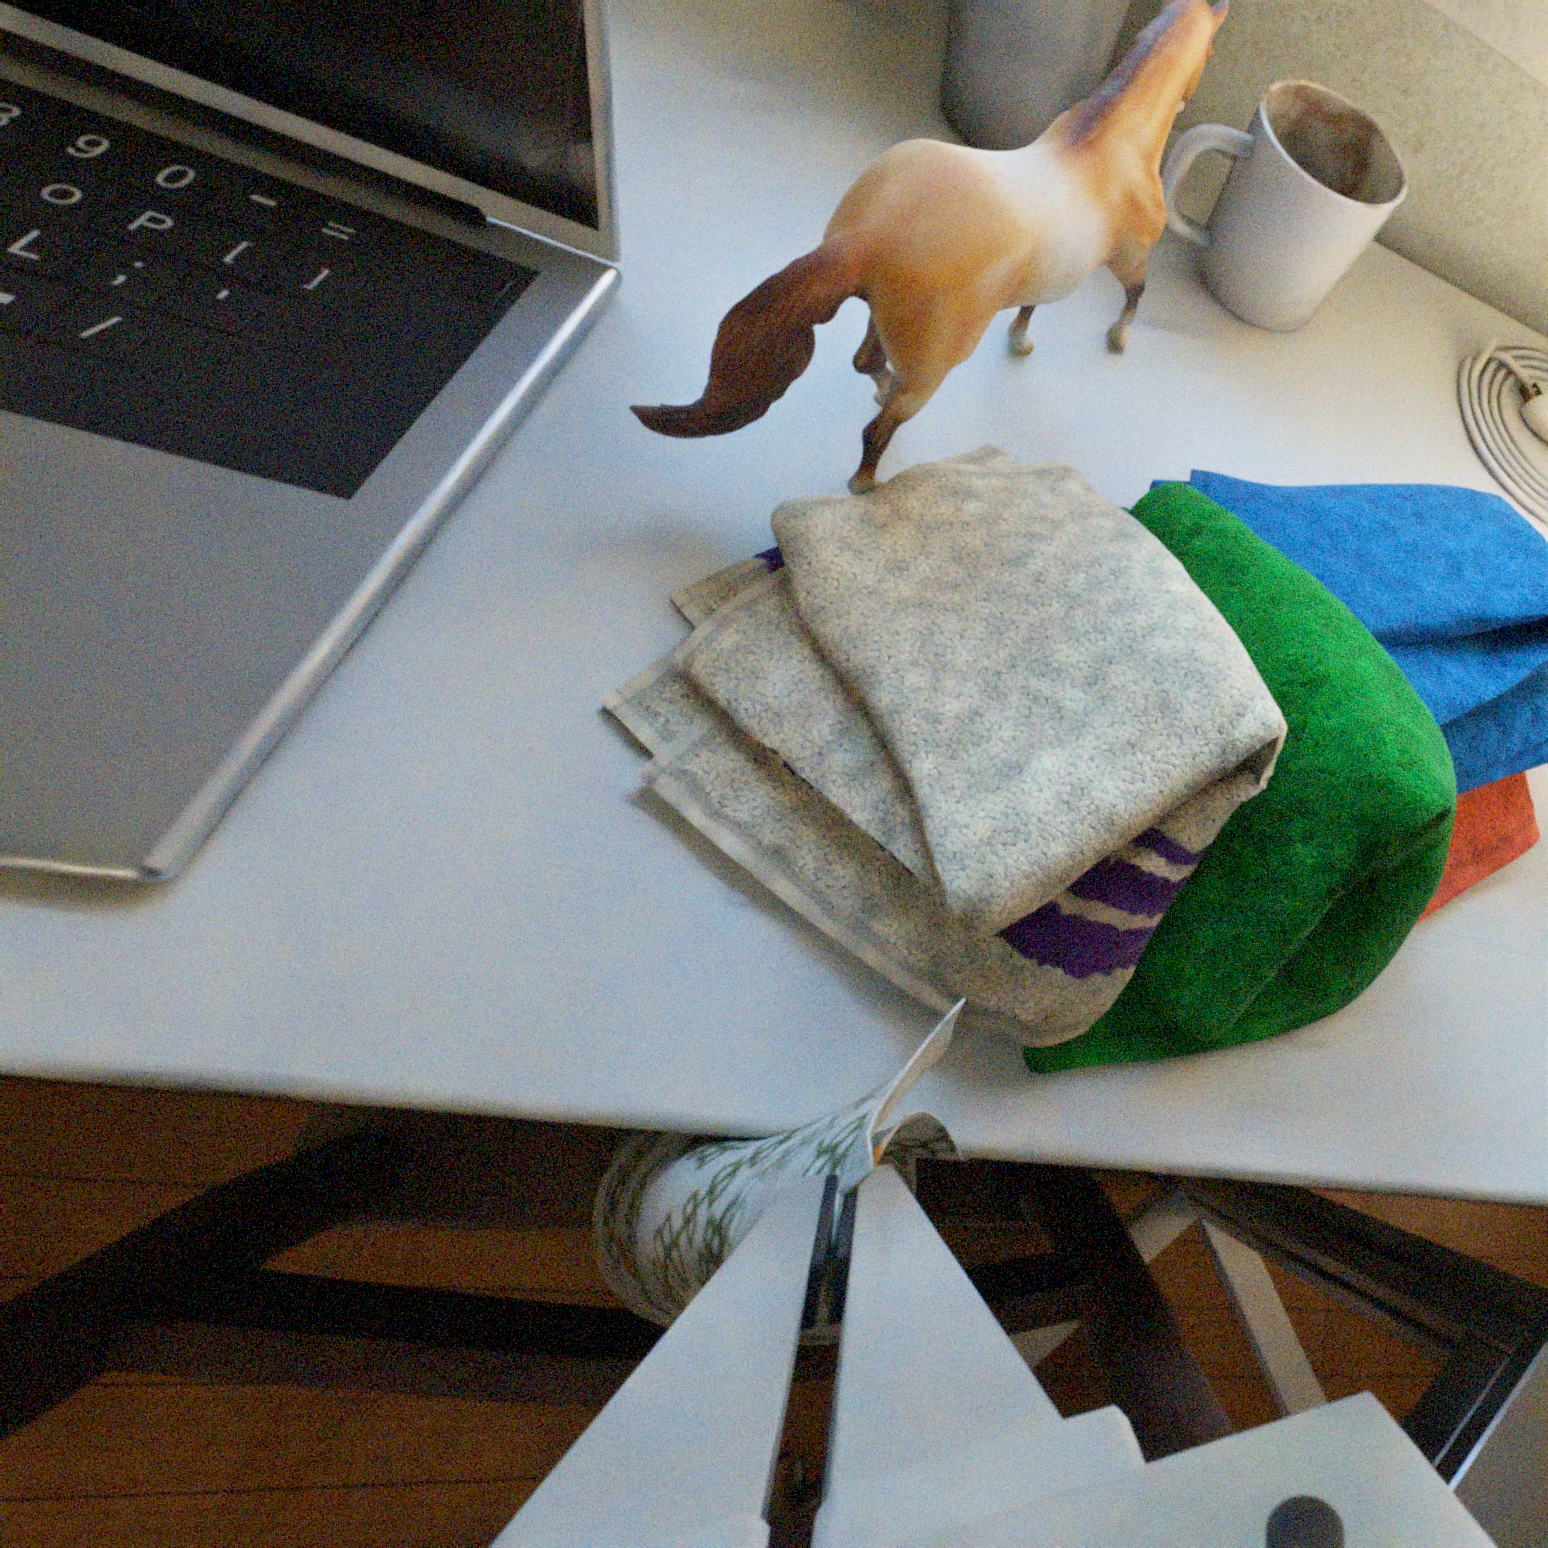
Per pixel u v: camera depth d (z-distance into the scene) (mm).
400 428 243
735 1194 184
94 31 236
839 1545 66
